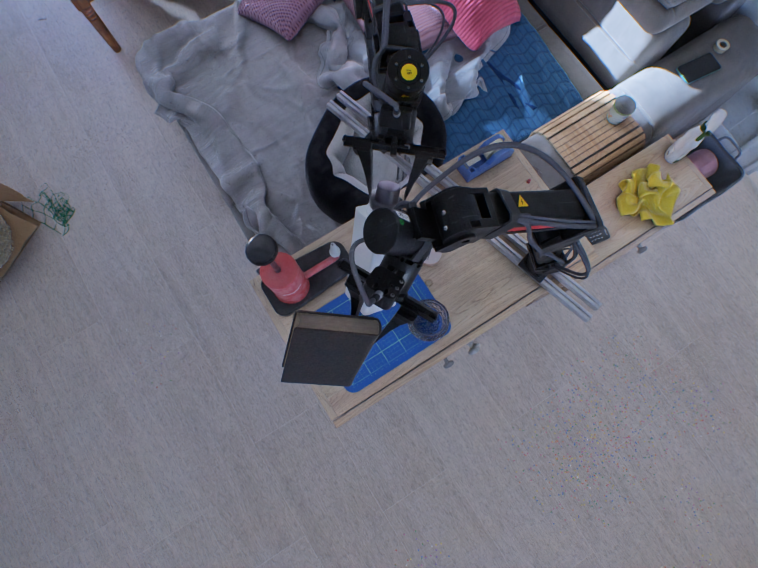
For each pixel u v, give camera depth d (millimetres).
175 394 1983
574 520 1863
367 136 1255
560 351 2008
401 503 1885
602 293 2060
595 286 2067
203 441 1942
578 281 1502
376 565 1836
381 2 801
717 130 2171
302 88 1766
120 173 2202
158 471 1918
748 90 1956
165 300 2070
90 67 2327
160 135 2242
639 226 1537
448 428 1945
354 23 1855
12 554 1852
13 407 1976
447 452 1925
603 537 1850
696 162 1931
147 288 2082
